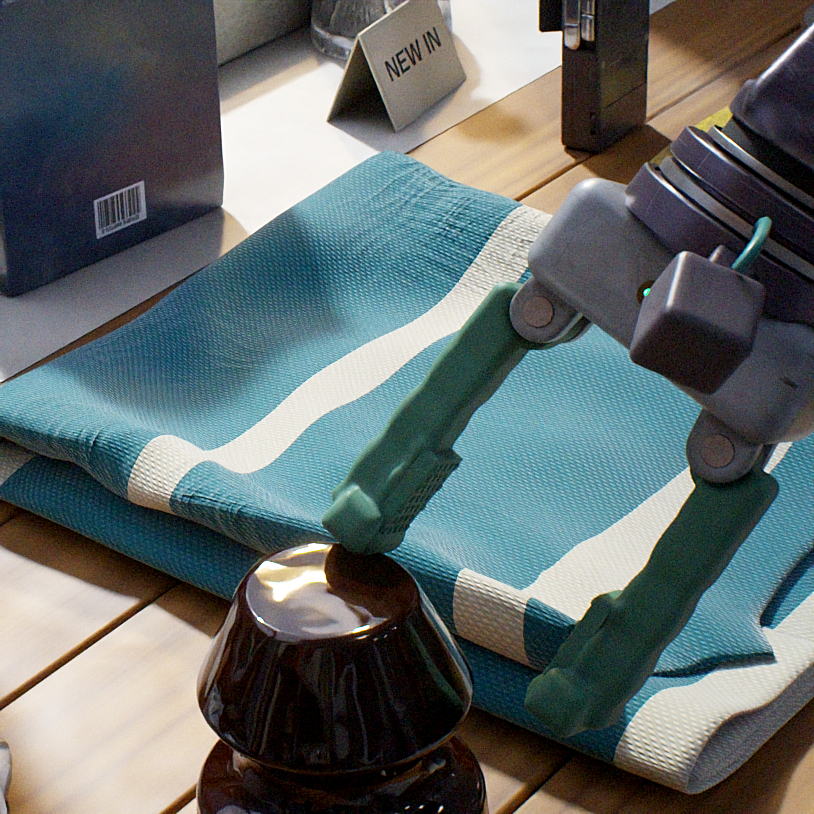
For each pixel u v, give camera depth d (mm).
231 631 667
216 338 1001
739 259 565
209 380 975
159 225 1157
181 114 1145
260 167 1232
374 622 650
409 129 1264
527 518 854
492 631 761
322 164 1229
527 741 763
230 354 991
